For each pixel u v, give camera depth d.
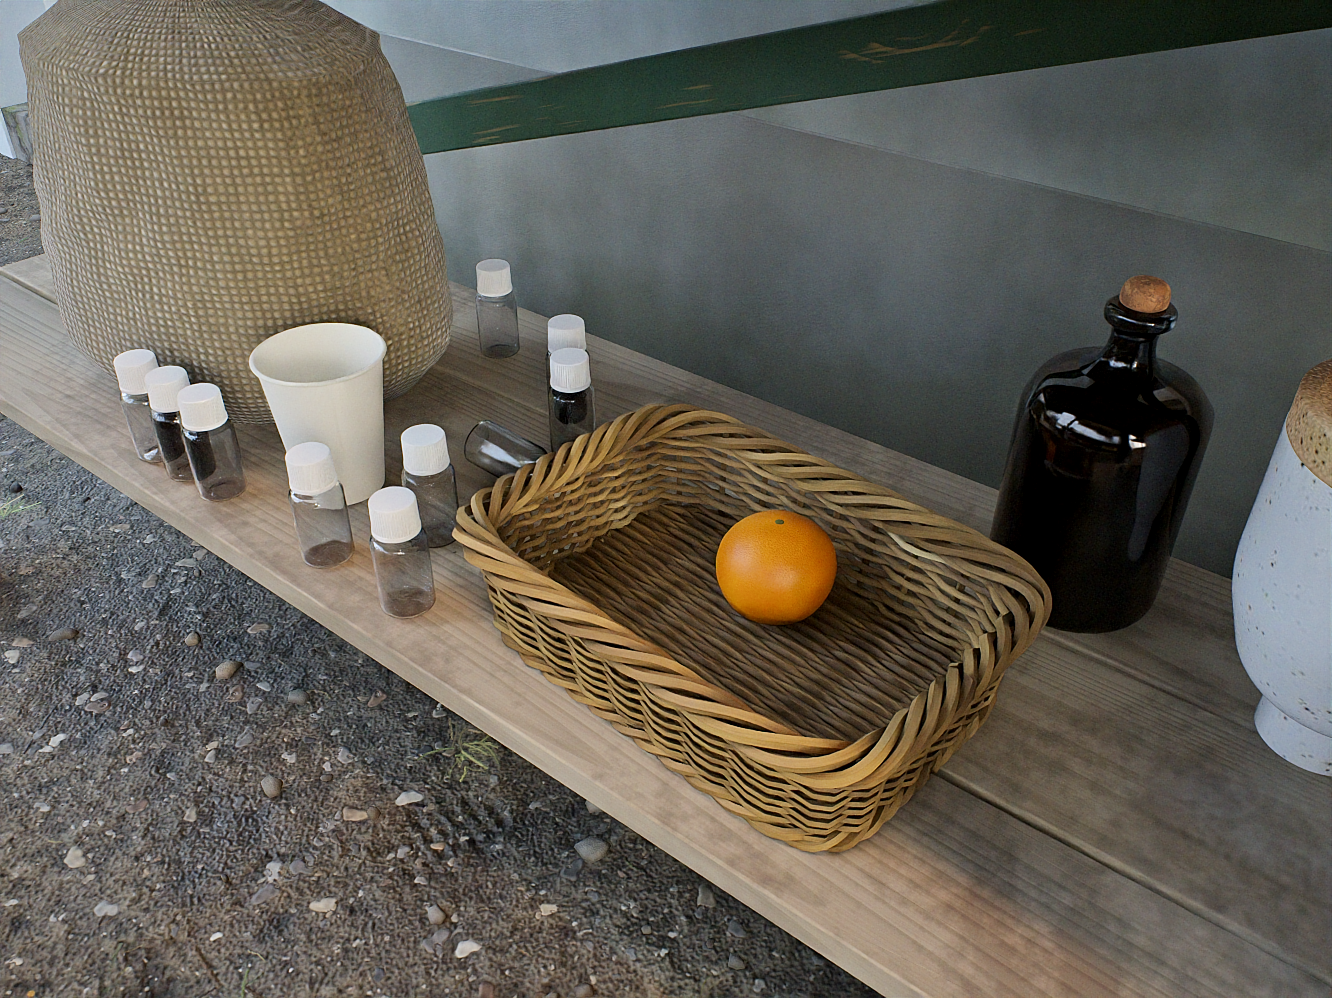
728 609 0.699
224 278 0.793
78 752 1.010
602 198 1.341
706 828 0.577
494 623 0.691
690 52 0.870
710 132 1.199
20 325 1.034
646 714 0.601
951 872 0.556
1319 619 0.529
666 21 1.177
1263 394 0.963
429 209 0.861
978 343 1.114
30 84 0.809
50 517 1.300
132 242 0.801
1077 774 0.608
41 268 1.138
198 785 0.981
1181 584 0.740
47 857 0.919
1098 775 0.607
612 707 0.628
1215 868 0.559
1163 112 0.917
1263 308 0.933
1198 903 0.543
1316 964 0.517
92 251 0.824
